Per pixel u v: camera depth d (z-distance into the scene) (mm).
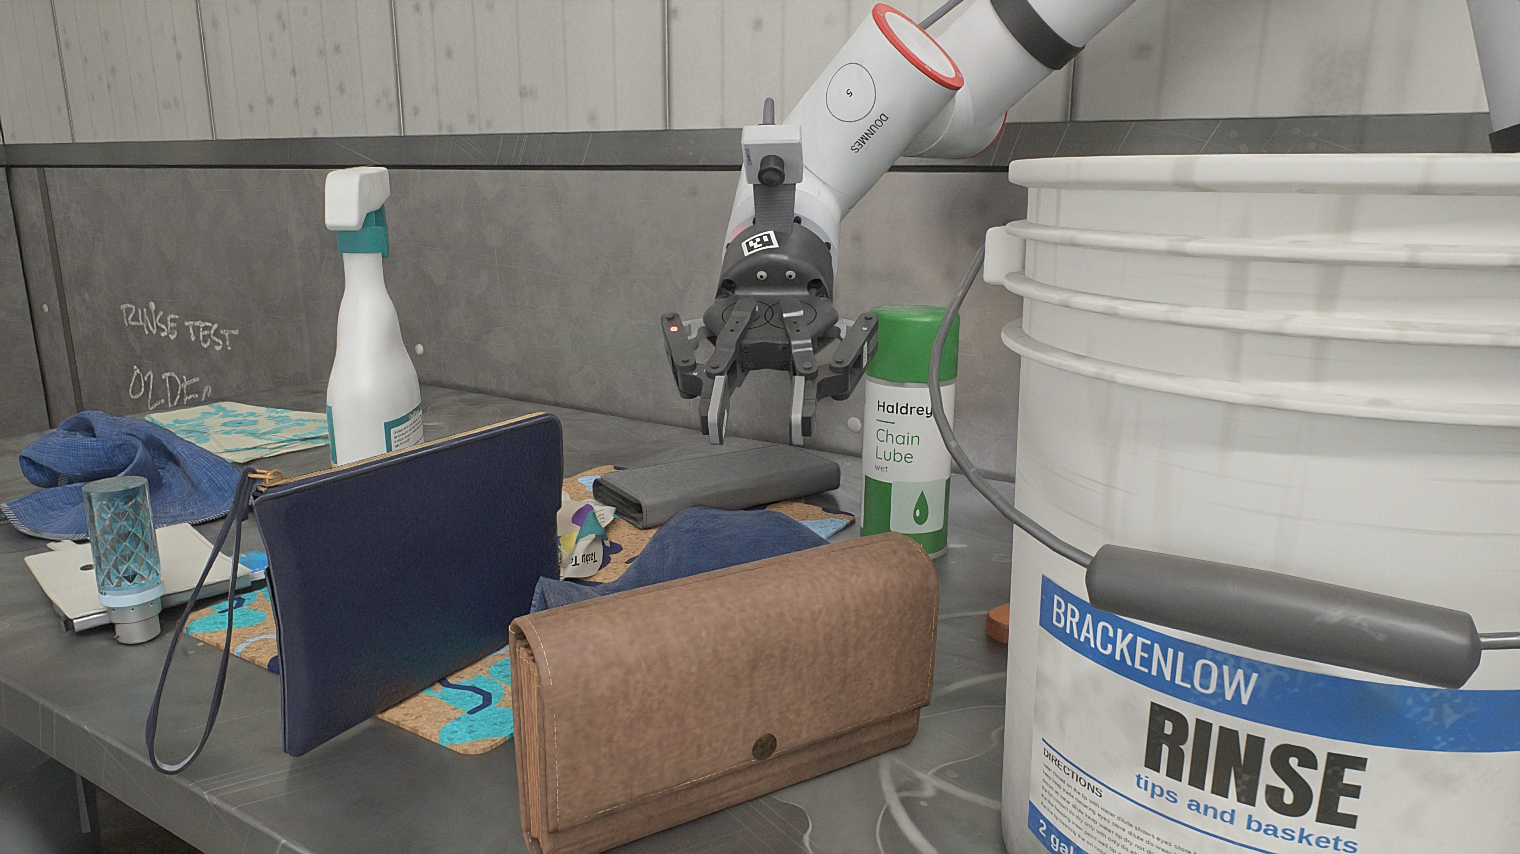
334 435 733
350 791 440
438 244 1241
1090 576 277
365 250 734
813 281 631
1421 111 691
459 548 518
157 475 818
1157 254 283
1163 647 303
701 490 778
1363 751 280
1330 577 272
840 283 957
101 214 1656
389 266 1299
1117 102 793
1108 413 306
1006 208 858
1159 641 304
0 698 544
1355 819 286
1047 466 339
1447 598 265
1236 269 267
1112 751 325
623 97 1046
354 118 1276
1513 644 236
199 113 1451
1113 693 321
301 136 1339
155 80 1493
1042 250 334
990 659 565
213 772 454
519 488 553
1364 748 280
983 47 706
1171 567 268
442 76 1179
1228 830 302
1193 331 279
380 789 442
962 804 434
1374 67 700
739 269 620
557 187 1120
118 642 578
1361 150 713
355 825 418
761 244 623
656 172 1044
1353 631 243
